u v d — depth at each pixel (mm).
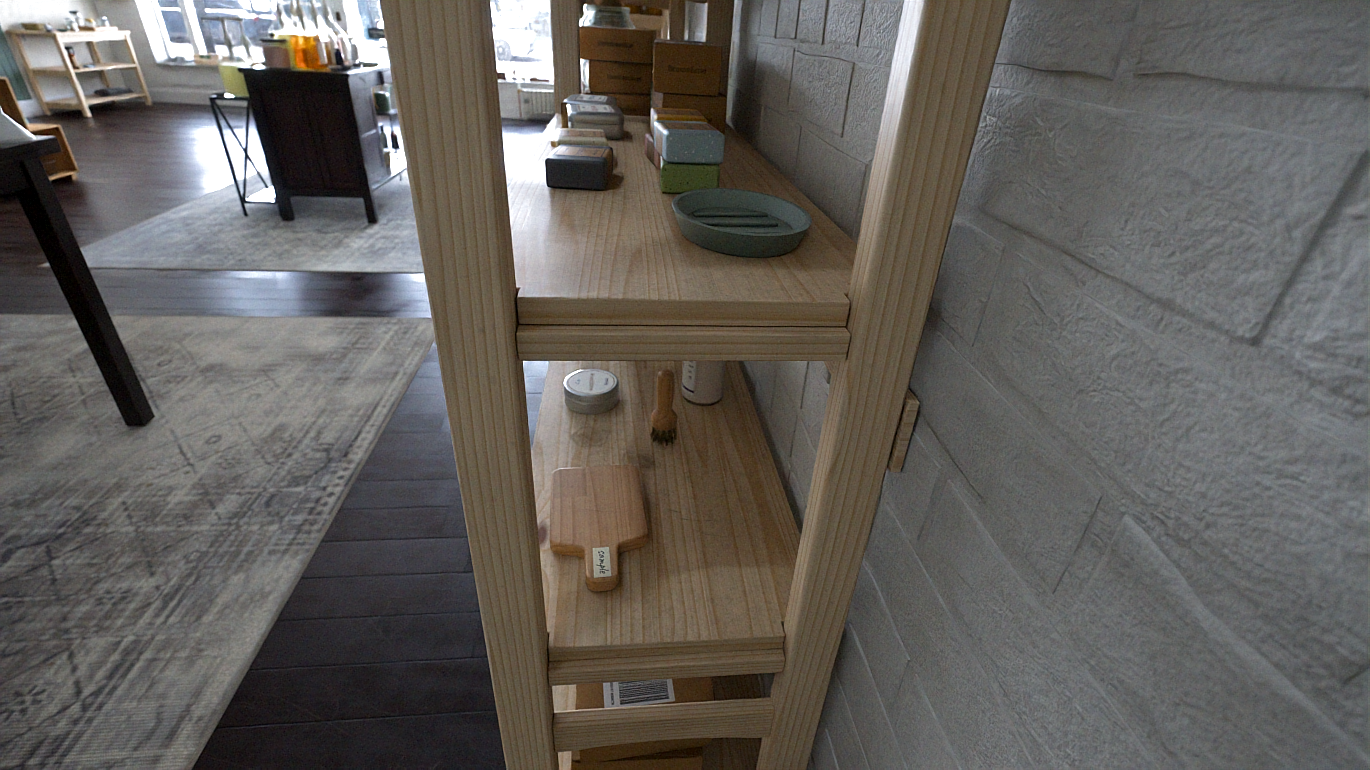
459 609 1498
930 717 412
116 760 1158
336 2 7749
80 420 2055
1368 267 171
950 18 305
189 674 1312
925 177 343
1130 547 251
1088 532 276
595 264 429
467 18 284
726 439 815
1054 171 294
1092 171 271
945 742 394
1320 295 185
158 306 2837
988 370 350
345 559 1612
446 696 1307
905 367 405
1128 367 252
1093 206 270
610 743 596
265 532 1672
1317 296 186
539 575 487
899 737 463
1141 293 248
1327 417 183
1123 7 253
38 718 1216
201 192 4493
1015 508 325
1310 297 187
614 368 964
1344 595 177
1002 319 333
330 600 1499
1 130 1575
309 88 3651
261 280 3164
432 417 2193
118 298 2886
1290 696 192
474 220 330
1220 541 213
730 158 804
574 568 610
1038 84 308
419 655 1386
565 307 378
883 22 481
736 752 782
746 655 558
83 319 1846
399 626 1447
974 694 361
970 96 324
